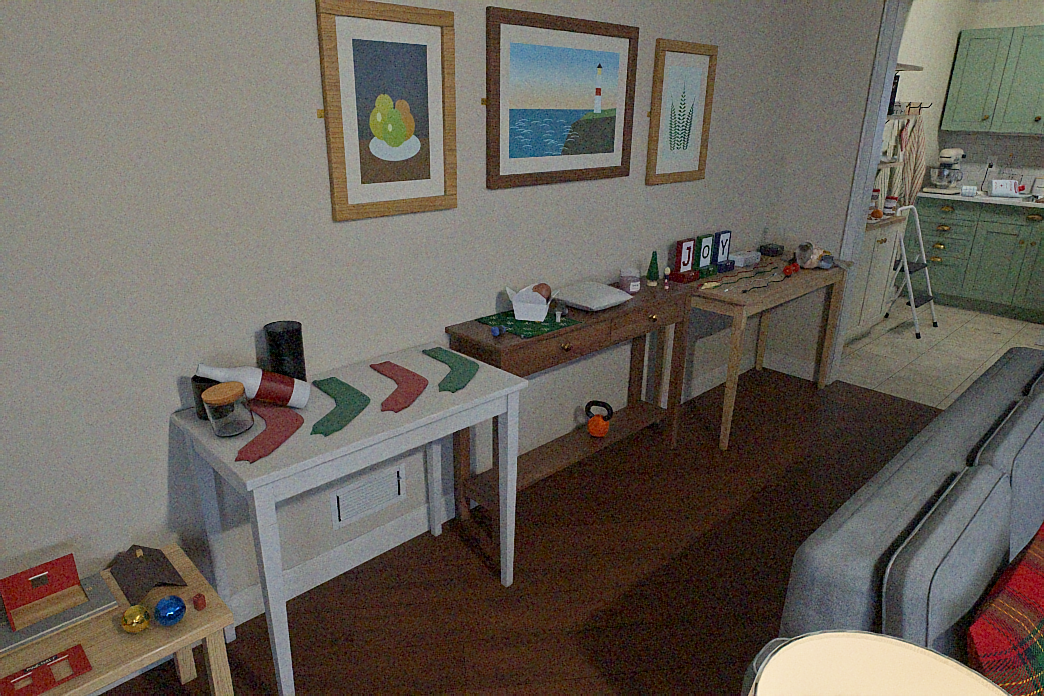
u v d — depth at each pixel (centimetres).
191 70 165.2
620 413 321.7
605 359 317.7
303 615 217.7
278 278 194.5
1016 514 152.7
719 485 296.0
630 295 271.4
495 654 203.4
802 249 352.8
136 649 148.3
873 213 450.3
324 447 165.3
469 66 221.8
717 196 350.2
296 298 200.0
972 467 148.2
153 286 171.7
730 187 356.9
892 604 116.1
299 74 183.7
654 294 288.5
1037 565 124.6
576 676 196.0
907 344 477.5
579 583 234.1
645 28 277.5
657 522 269.1
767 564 245.3
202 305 181.5
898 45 348.1
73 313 160.9
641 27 275.7
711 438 337.9
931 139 562.9
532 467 272.7
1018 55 516.0
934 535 122.0
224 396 165.0
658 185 311.7
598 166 277.3
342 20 187.0
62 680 139.4
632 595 228.8
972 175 581.5
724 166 347.4
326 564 231.5
